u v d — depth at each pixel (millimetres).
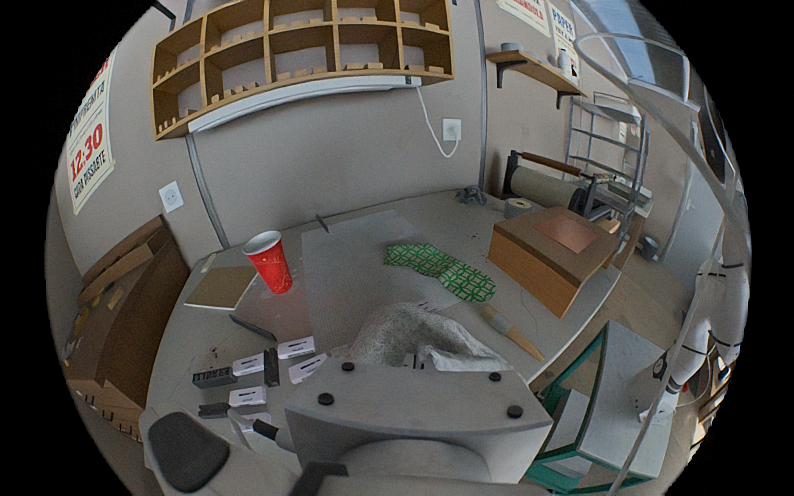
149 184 328
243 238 592
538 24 459
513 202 561
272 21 246
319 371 82
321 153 572
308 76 326
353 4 296
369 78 393
